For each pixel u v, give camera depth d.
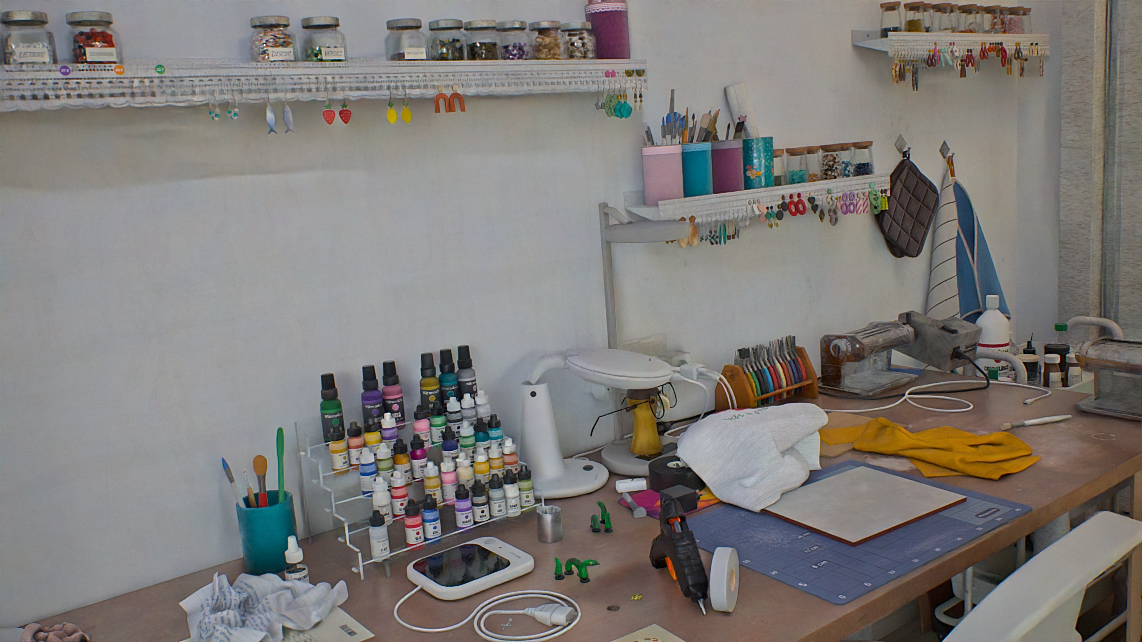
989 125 2.647
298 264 1.506
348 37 1.521
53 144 1.287
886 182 2.227
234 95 1.325
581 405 1.873
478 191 1.689
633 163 1.896
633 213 1.908
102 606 1.347
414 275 1.629
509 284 1.747
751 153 1.992
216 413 1.451
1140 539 1.170
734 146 1.935
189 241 1.404
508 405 1.770
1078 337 2.679
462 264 1.684
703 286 2.043
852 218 2.324
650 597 1.252
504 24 1.618
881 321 2.241
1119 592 2.377
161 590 1.384
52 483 1.325
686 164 1.888
